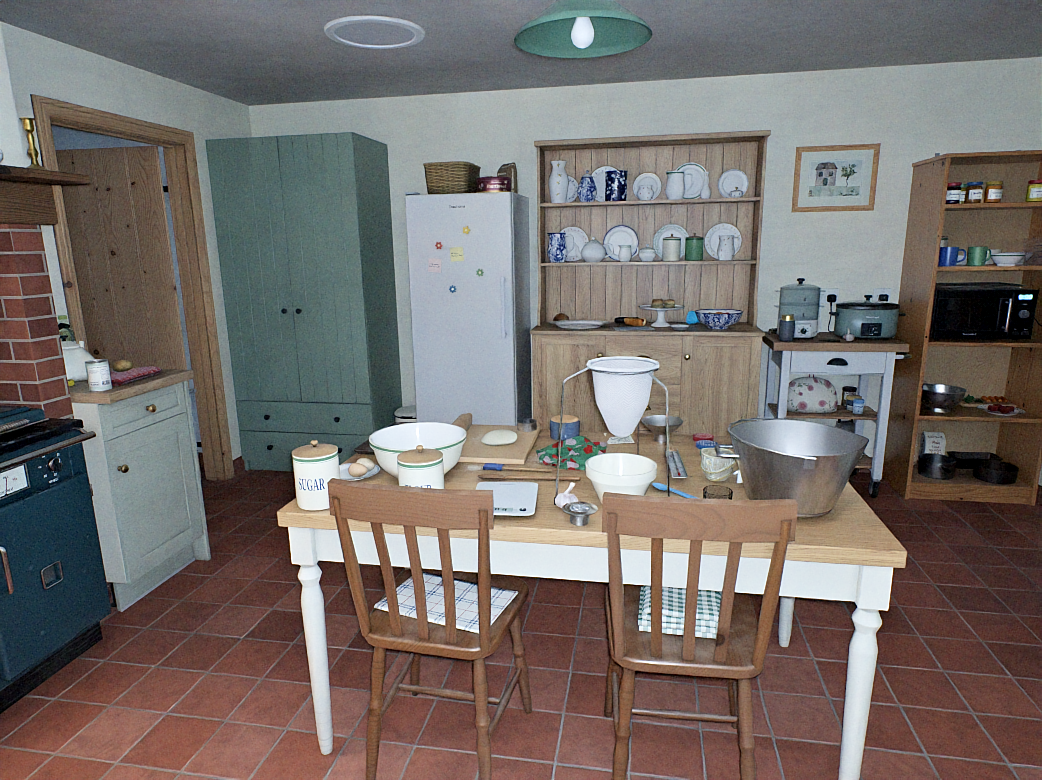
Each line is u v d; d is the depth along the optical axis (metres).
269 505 3.742
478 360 3.770
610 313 4.150
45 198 2.303
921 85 3.585
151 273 3.861
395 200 4.262
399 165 4.207
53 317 2.391
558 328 3.892
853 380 3.989
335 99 4.162
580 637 2.443
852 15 2.755
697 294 4.027
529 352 4.254
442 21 2.738
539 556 1.639
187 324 3.951
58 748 1.942
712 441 2.187
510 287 3.643
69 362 2.653
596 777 1.802
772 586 1.460
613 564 1.501
